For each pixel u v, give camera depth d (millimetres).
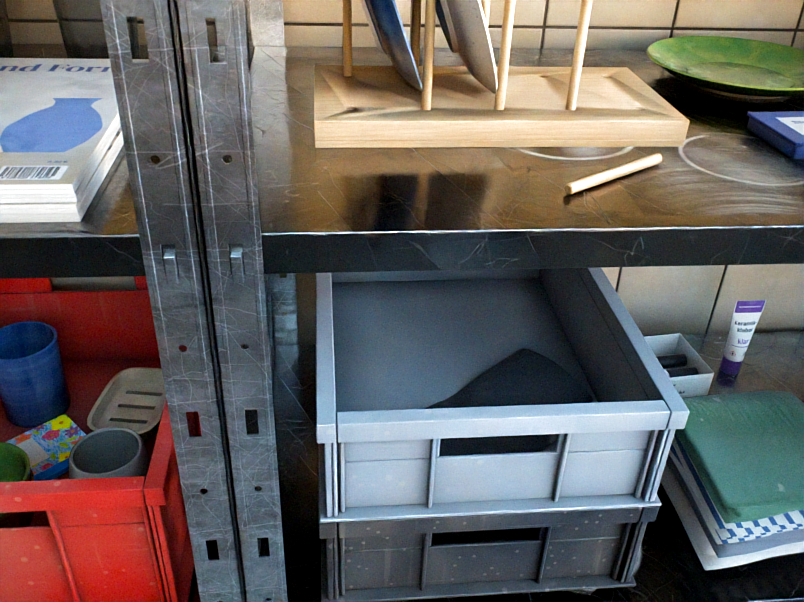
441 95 657
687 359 1048
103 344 992
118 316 972
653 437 646
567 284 884
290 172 564
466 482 661
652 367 672
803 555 794
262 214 506
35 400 872
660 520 827
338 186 547
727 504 746
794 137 621
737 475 779
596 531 711
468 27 564
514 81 697
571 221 512
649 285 1091
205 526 614
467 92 666
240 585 657
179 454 571
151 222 469
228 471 592
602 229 506
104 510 639
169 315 506
